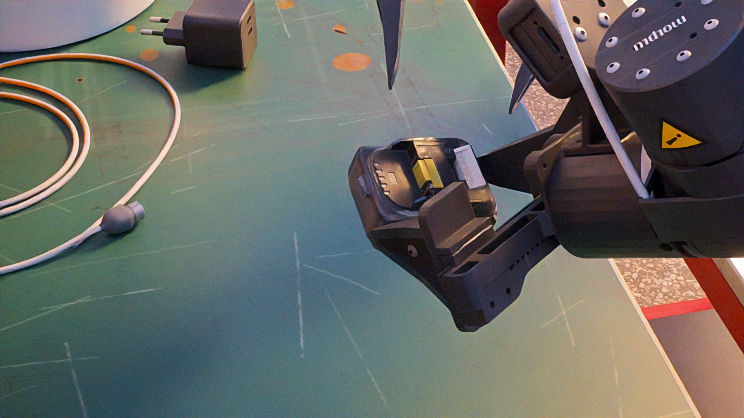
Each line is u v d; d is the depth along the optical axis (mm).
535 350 705
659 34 485
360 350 707
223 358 704
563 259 764
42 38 954
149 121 887
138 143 867
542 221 571
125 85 924
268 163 846
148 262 769
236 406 676
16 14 933
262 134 872
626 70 482
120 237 788
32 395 685
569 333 715
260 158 850
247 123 883
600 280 749
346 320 726
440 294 591
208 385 688
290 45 964
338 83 921
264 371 696
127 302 741
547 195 568
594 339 710
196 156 854
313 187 824
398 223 614
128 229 790
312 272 759
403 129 874
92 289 751
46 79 932
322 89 915
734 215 499
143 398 681
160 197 819
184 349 710
